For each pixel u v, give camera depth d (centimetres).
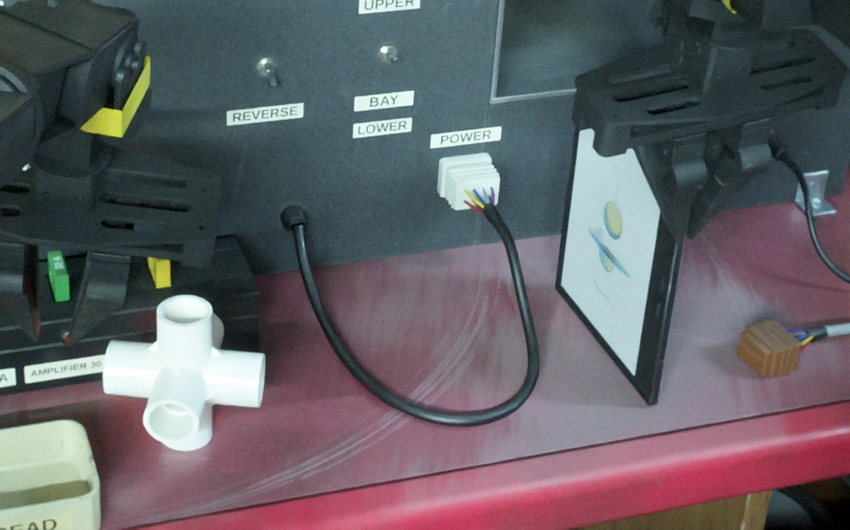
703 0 87.0
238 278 106.8
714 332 112.8
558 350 110.3
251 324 106.6
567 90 115.8
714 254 120.9
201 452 100.0
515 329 112.0
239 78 107.6
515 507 98.7
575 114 92.0
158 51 104.9
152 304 103.9
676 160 92.4
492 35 111.8
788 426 104.7
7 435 96.4
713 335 112.5
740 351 109.9
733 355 110.7
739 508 114.0
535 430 103.2
